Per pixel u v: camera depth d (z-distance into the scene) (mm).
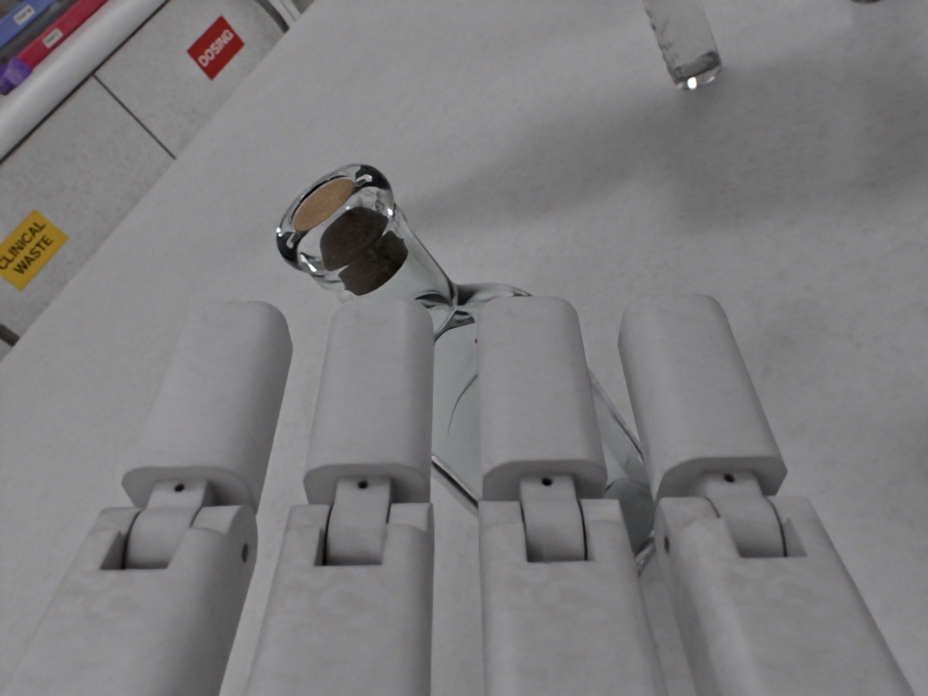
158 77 968
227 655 70
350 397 83
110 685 57
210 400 83
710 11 412
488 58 535
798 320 250
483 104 490
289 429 368
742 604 63
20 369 641
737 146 325
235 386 85
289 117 695
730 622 62
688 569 69
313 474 78
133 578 66
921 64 297
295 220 140
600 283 315
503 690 57
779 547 71
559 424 80
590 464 77
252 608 301
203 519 73
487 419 83
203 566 67
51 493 460
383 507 75
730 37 384
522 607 63
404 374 86
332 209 134
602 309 304
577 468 78
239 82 1062
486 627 63
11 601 403
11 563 430
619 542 69
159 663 59
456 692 229
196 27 1007
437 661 240
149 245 672
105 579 65
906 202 258
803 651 59
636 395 91
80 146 896
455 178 444
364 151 546
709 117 349
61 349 619
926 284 233
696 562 68
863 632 60
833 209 273
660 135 361
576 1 517
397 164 501
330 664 58
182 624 62
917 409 210
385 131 549
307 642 60
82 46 877
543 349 89
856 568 192
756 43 368
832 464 213
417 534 70
